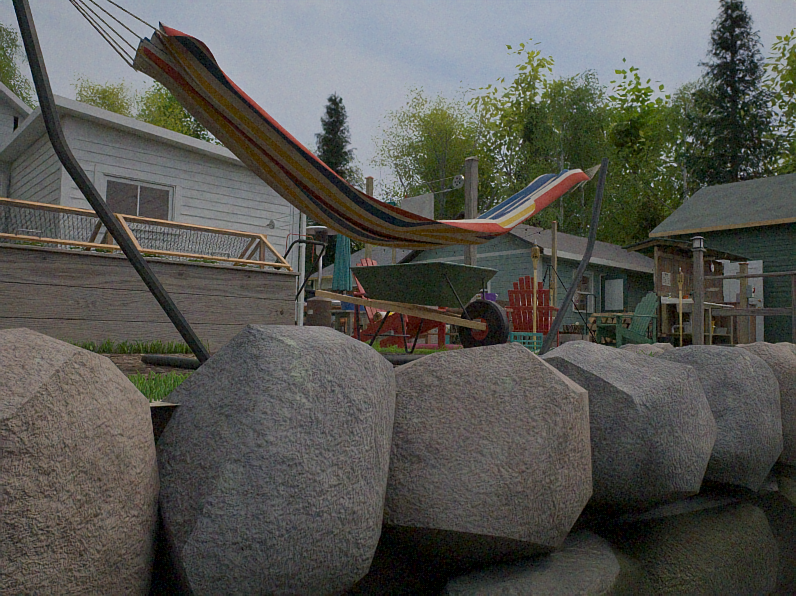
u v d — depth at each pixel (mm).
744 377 2187
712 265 12327
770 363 2478
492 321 3997
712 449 2085
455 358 1445
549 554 1482
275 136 2096
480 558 1337
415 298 4247
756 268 14156
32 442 711
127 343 3593
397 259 24683
